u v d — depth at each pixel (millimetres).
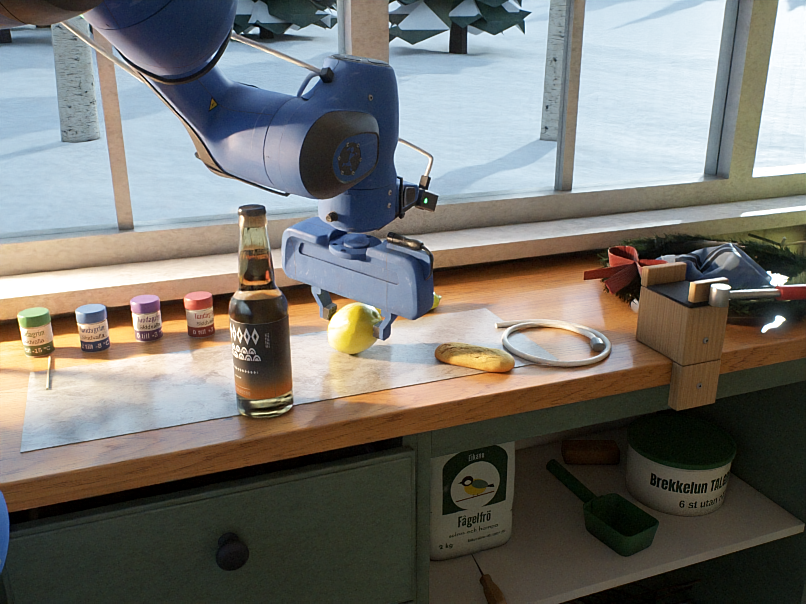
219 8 580
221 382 912
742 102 1499
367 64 799
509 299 1182
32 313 976
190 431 806
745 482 1384
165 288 1107
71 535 777
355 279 924
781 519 1280
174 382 912
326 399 871
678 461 1260
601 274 1150
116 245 1166
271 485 843
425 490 944
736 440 1392
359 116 784
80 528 778
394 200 890
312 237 922
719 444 1310
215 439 791
